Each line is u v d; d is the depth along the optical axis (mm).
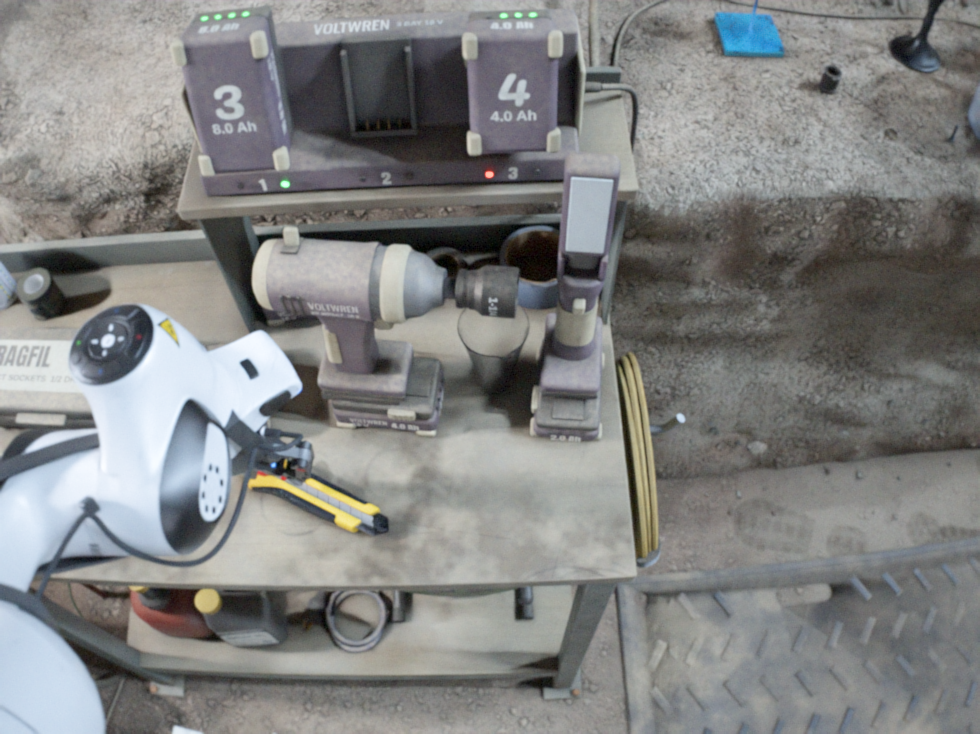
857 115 1240
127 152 1097
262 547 913
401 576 894
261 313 1073
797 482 1840
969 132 1224
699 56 1311
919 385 1681
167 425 579
